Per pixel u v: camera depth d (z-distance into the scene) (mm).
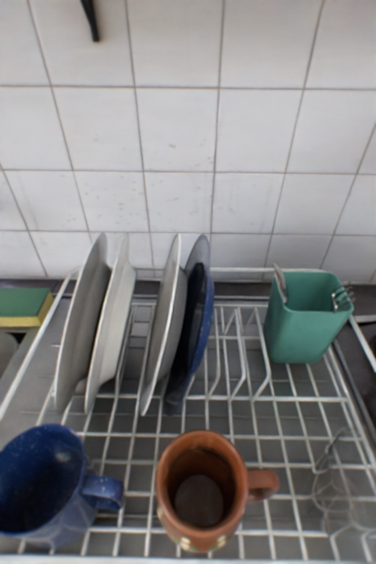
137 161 449
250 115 405
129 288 321
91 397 302
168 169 457
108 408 407
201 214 508
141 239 544
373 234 528
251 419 397
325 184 469
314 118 406
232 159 445
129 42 355
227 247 553
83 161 450
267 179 464
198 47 357
